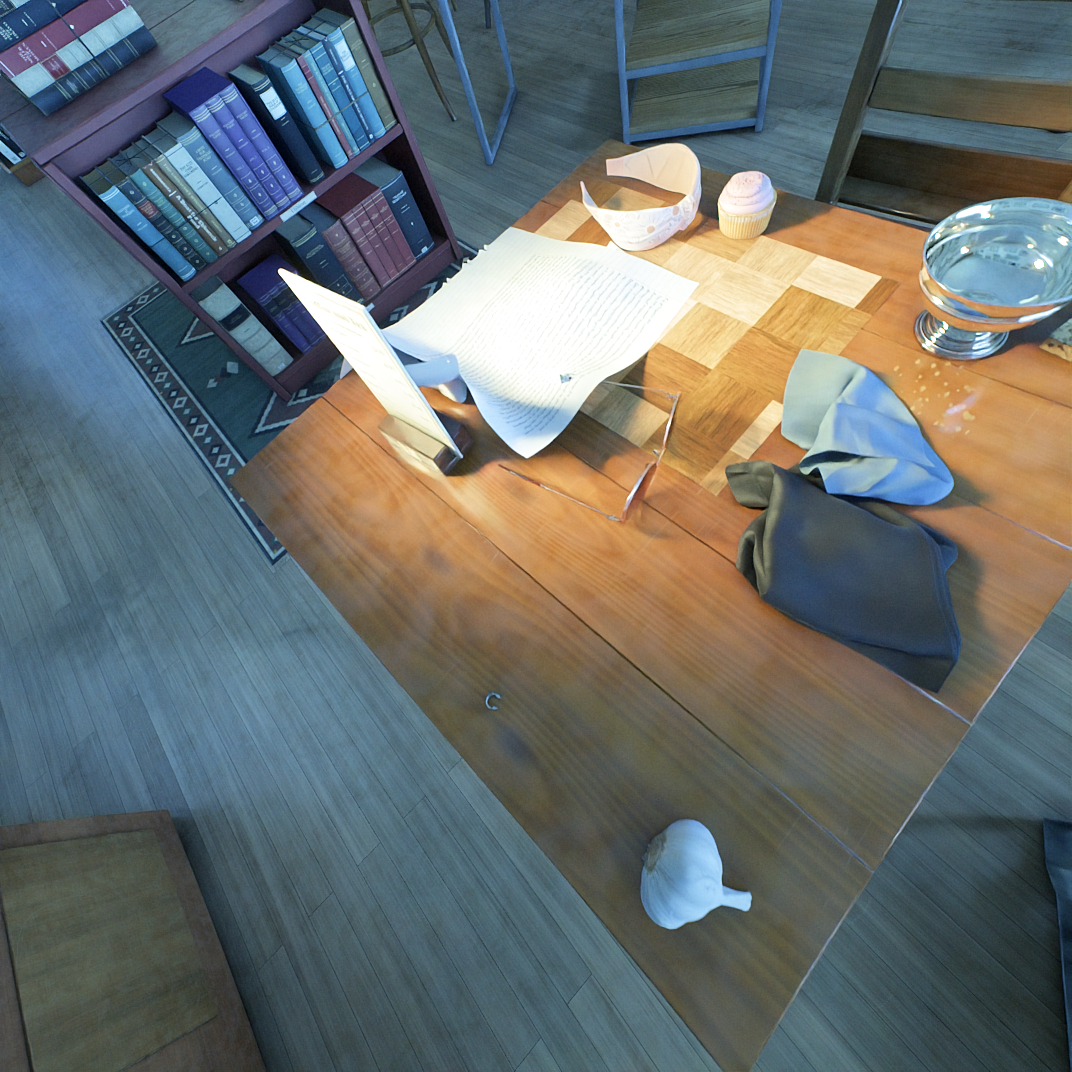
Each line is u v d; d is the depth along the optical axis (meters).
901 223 0.925
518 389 0.570
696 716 0.405
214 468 1.688
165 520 1.644
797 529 0.425
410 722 1.203
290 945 1.064
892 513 0.430
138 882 1.014
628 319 0.586
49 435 1.951
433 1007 0.970
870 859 0.346
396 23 2.828
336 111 1.367
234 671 1.360
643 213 0.590
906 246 0.552
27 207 2.799
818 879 0.348
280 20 1.362
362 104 1.400
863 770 0.367
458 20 2.686
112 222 1.203
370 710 1.236
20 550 1.722
